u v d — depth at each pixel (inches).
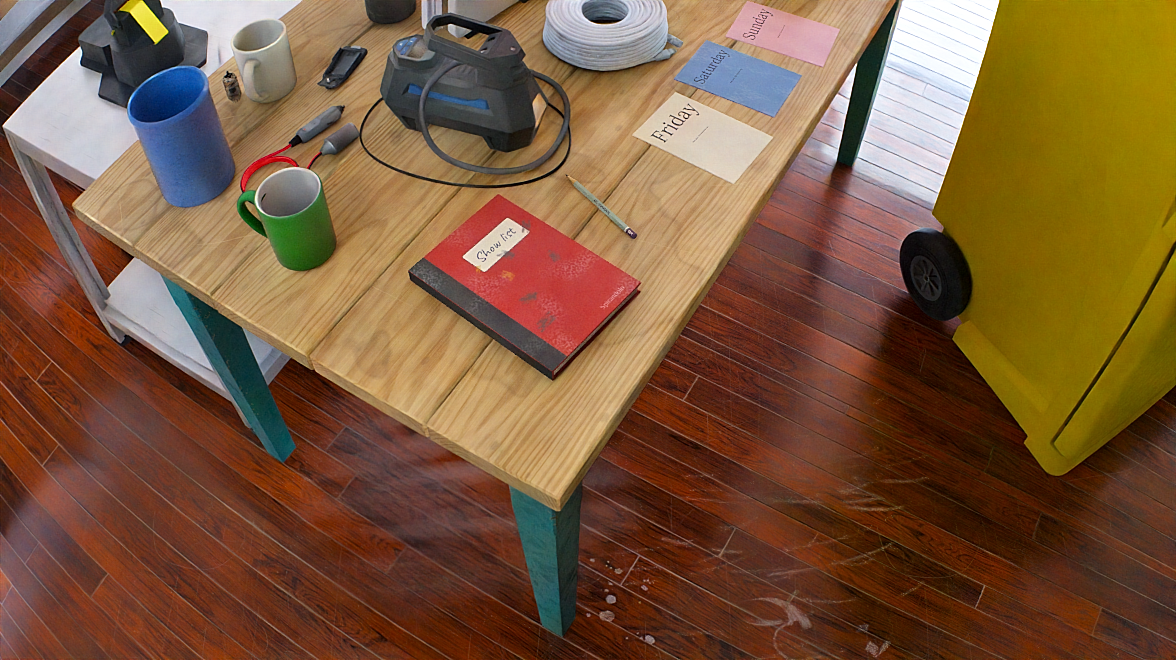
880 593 62.91
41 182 58.80
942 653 60.02
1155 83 44.17
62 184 87.03
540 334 38.75
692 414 71.52
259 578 63.40
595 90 48.65
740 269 79.69
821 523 66.18
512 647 60.99
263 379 61.83
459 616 62.23
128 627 60.42
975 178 65.84
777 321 76.56
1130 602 60.90
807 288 78.56
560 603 55.14
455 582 63.67
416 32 51.85
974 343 71.40
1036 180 59.55
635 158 45.68
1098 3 45.98
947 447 69.63
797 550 65.00
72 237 64.03
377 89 48.91
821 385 72.99
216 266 41.86
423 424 37.28
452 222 43.26
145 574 63.04
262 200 39.96
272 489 67.56
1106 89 48.80
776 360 74.36
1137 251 51.47
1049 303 62.86
